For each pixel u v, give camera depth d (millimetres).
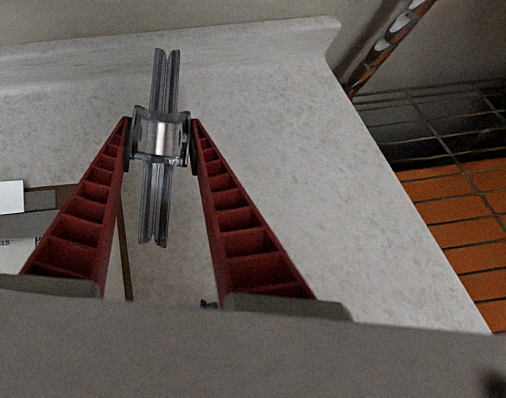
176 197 413
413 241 389
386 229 396
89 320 71
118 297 353
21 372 62
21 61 462
